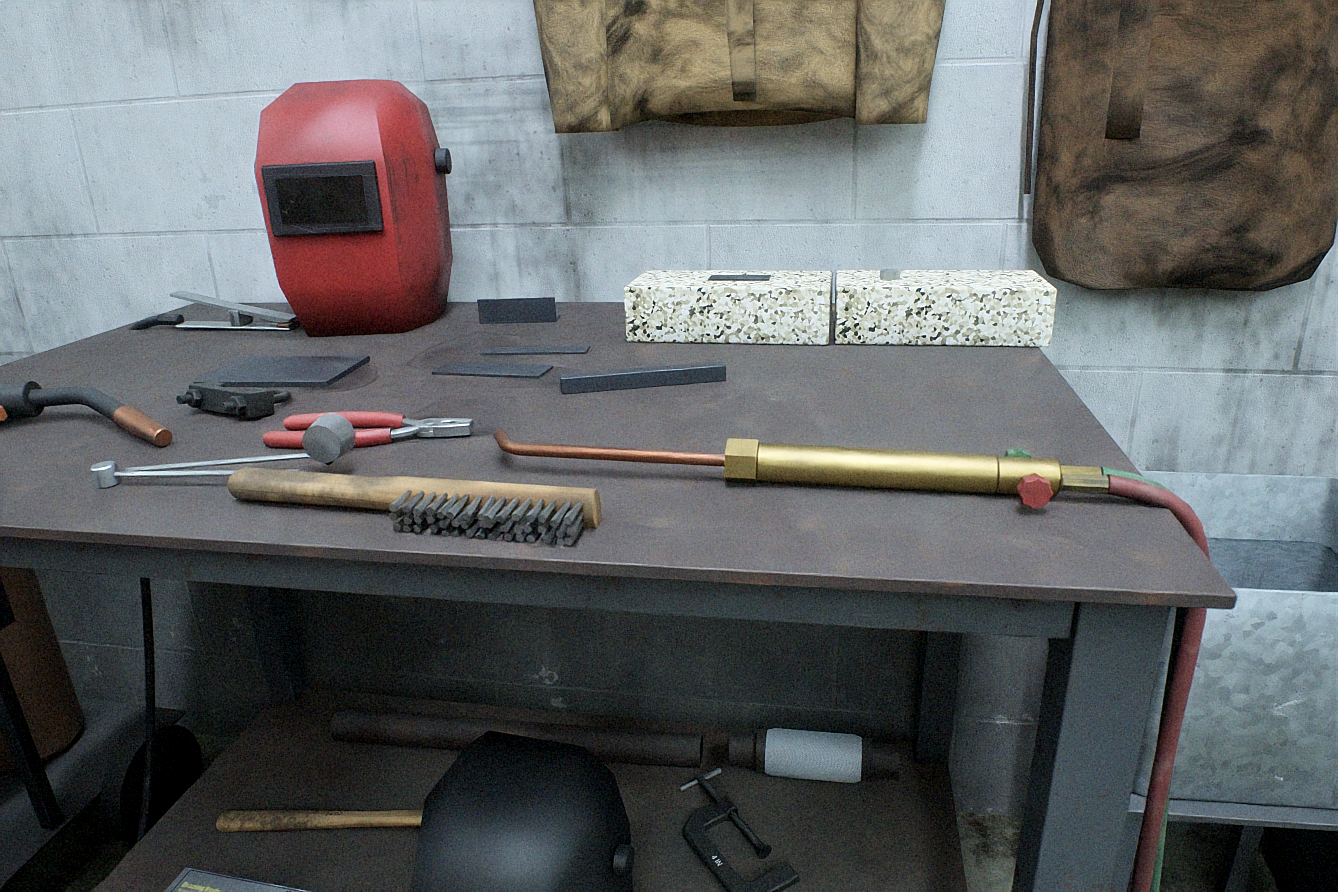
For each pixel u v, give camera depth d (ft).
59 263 4.717
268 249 4.473
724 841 3.979
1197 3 3.233
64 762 4.863
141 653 5.653
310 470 2.219
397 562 1.801
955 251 3.908
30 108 4.419
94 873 4.709
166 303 4.689
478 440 2.386
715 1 3.410
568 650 5.044
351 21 3.994
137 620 5.554
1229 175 3.414
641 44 3.557
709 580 1.690
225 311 4.203
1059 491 1.955
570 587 1.847
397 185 3.358
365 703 5.011
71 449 2.426
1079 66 3.392
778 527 1.834
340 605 5.215
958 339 3.131
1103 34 3.338
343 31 4.017
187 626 5.494
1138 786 3.042
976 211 3.833
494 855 2.792
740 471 2.004
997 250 3.875
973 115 3.697
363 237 3.380
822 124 3.814
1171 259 3.545
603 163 4.034
